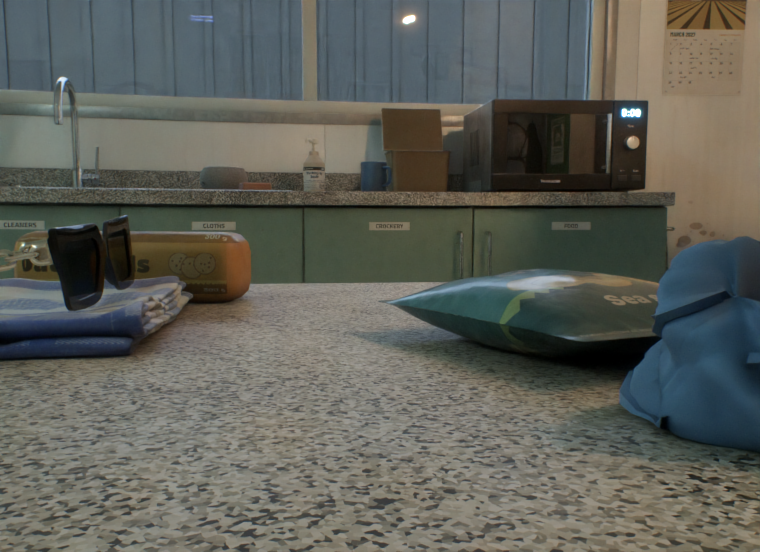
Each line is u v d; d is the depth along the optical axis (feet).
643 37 9.485
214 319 1.818
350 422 0.883
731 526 0.595
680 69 9.552
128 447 0.793
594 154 7.844
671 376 0.848
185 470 0.718
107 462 0.745
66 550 0.551
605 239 7.598
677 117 9.613
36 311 1.658
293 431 0.846
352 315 1.893
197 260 2.136
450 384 1.089
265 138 8.973
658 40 9.512
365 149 9.134
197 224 7.071
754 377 0.767
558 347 1.153
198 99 8.910
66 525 0.596
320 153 9.068
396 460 0.743
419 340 1.493
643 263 7.667
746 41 9.657
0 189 6.776
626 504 0.635
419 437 0.822
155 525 0.591
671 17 9.491
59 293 1.934
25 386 1.092
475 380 1.117
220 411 0.937
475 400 0.992
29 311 1.658
